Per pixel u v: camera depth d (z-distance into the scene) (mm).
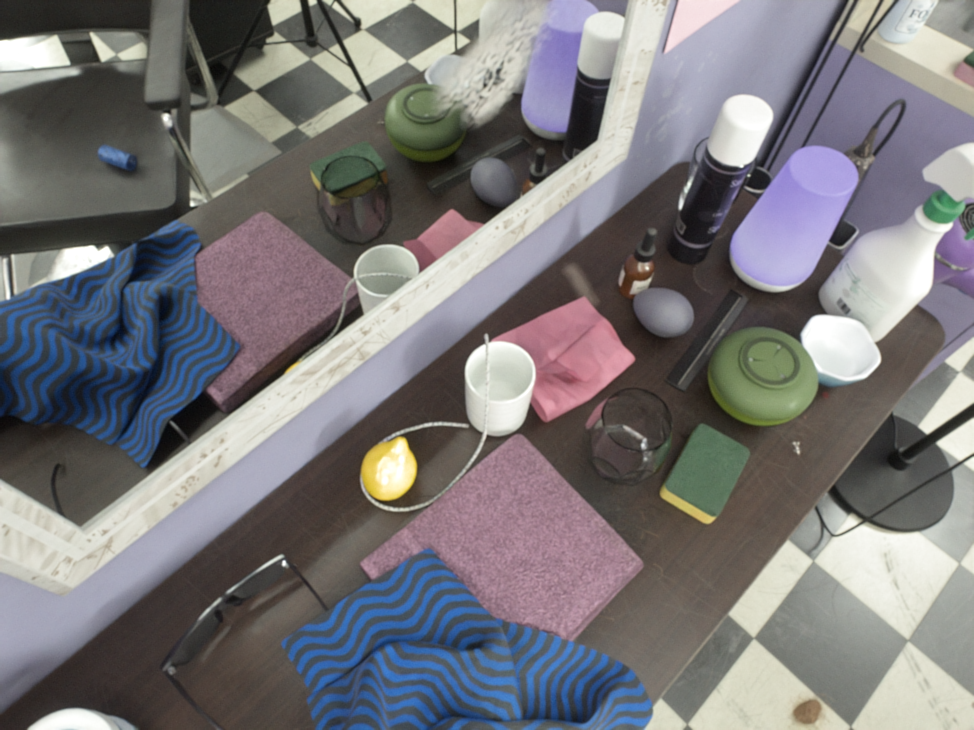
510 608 696
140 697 681
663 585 742
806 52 1170
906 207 1239
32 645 640
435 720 659
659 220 993
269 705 680
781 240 843
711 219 875
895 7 1069
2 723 668
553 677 677
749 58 993
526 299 922
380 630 689
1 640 600
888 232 803
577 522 739
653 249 858
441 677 653
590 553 723
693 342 891
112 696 681
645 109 848
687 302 860
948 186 714
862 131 1212
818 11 1077
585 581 709
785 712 1423
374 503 778
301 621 719
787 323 910
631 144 887
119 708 676
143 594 730
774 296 931
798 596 1537
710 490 762
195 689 686
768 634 1497
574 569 715
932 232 750
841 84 1188
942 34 1116
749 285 939
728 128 762
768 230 849
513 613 694
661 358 881
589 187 880
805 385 776
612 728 671
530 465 770
